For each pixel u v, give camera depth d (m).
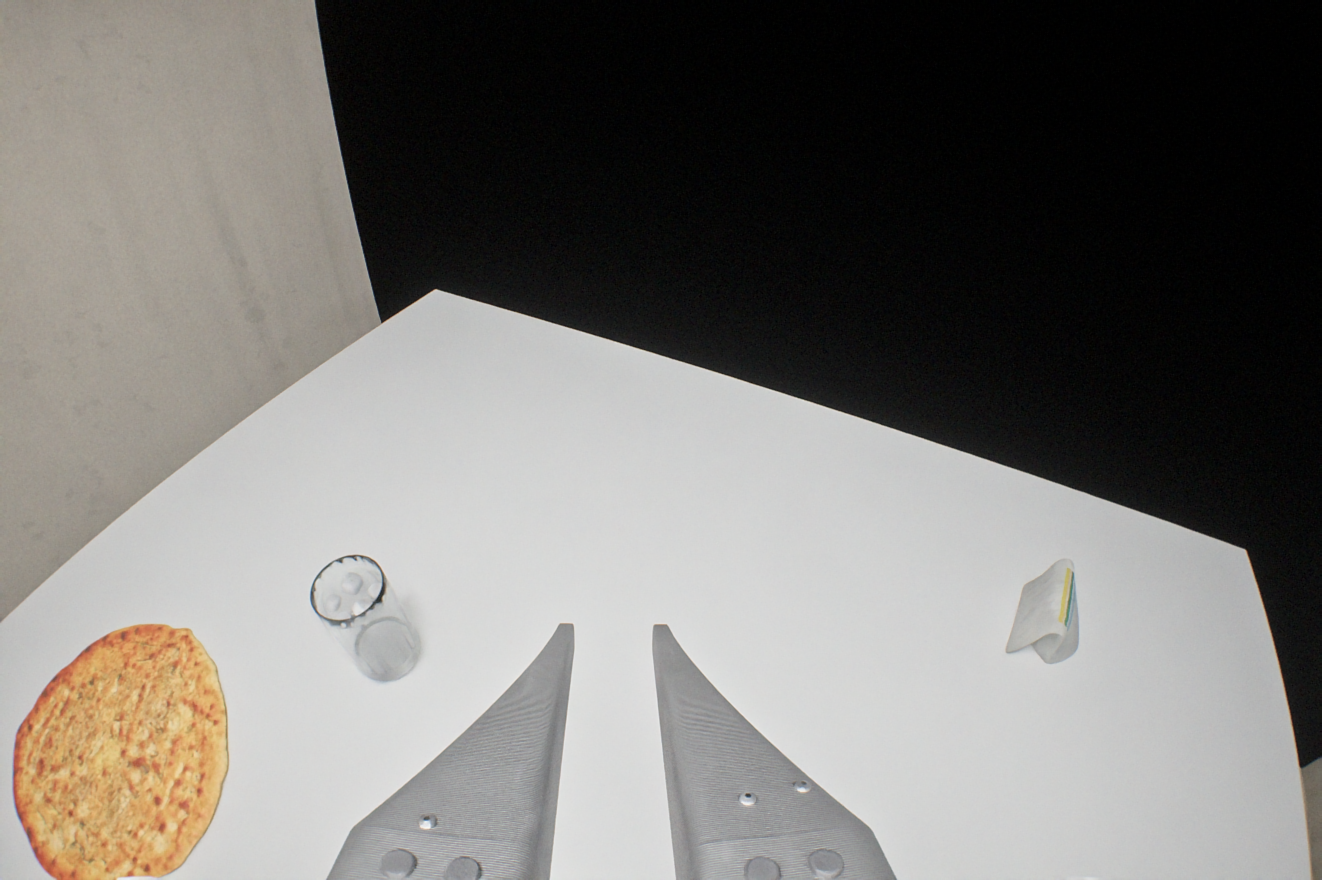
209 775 0.385
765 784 0.074
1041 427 0.886
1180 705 0.444
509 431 0.795
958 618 0.564
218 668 0.481
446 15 0.956
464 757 0.078
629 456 0.762
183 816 0.352
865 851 0.059
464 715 0.479
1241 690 0.438
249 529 0.630
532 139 1.044
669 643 0.123
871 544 0.649
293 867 0.347
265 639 0.516
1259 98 0.456
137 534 0.601
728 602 0.589
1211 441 0.725
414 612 0.563
